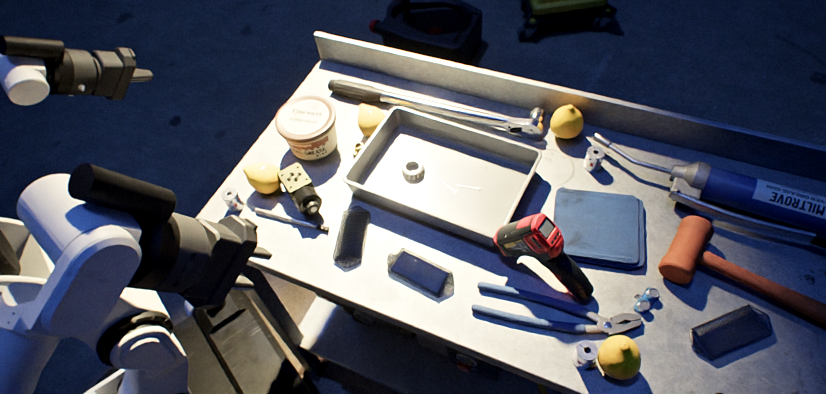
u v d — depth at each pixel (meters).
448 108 1.107
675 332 0.827
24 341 0.513
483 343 0.849
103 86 1.137
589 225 0.932
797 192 0.879
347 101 1.193
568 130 1.025
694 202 0.913
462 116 1.099
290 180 1.025
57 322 0.493
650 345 0.820
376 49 1.178
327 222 1.014
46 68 1.030
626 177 1.000
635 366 0.753
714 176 0.914
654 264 0.895
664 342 0.820
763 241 0.897
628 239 0.908
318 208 0.992
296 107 1.088
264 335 1.555
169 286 0.596
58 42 1.026
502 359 0.832
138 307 1.080
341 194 1.048
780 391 0.764
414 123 1.105
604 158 1.030
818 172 0.940
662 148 1.029
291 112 1.082
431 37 2.265
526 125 1.051
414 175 1.033
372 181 1.053
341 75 1.245
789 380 0.771
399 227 0.990
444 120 1.062
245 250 0.679
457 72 1.127
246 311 1.605
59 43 1.026
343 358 1.459
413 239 0.972
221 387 1.503
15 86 0.970
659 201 0.963
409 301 0.904
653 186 0.982
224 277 0.673
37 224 0.511
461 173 1.041
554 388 0.818
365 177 1.060
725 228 0.918
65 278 0.480
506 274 0.913
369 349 1.466
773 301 0.838
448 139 1.088
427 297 0.905
